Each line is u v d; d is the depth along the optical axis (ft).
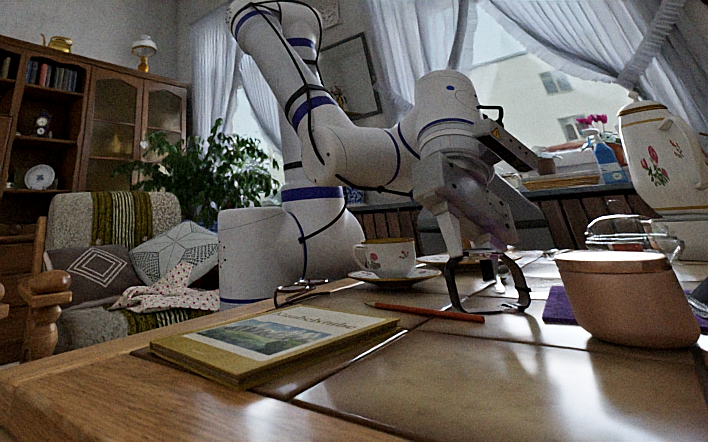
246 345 1.074
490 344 1.049
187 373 0.987
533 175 7.193
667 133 2.386
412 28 8.665
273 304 1.771
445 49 8.007
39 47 10.476
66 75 10.963
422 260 2.653
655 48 5.882
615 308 0.972
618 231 5.188
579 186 5.854
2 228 8.604
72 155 10.586
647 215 5.037
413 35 8.594
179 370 1.019
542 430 0.628
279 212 2.793
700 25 5.750
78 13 13.210
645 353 0.915
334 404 0.767
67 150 10.917
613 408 0.680
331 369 0.951
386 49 9.020
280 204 10.249
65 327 3.783
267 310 1.680
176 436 0.686
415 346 1.074
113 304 4.542
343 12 10.469
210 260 5.088
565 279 1.091
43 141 9.959
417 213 7.012
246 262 2.569
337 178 1.972
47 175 10.059
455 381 0.833
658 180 2.339
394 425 0.674
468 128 1.805
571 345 1.000
